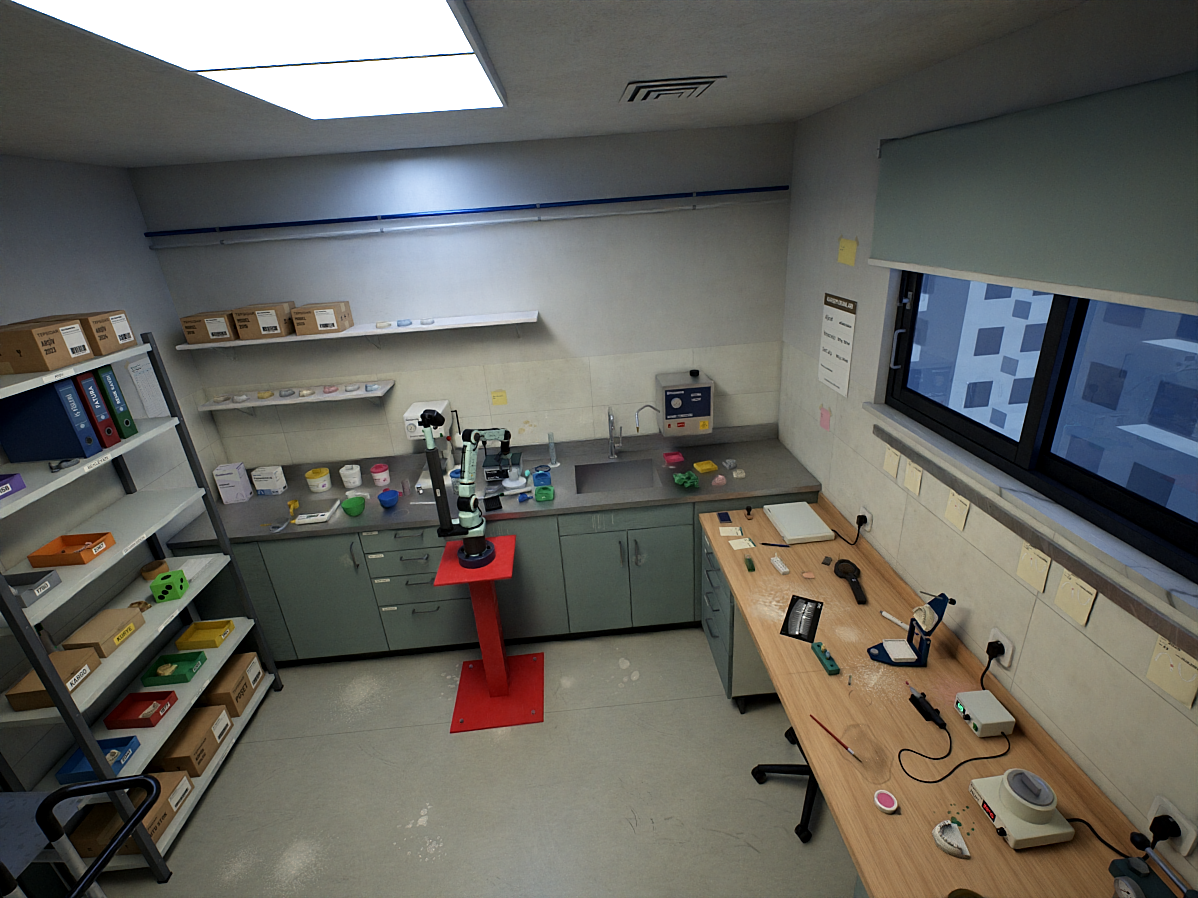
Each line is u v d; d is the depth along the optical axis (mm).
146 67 1183
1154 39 1082
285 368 3030
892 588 2158
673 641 3071
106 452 2001
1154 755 1203
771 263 2976
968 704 1580
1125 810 1282
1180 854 1165
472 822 2219
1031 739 1522
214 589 2806
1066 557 1367
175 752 2329
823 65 1615
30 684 1809
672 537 2853
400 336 3003
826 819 2136
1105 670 1302
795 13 1145
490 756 2488
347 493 2997
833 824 2117
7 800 1457
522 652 3072
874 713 1644
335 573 2813
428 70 1231
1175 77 1003
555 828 2175
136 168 2636
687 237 2901
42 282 2165
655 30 1188
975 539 1704
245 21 879
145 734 2146
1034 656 1512
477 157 2705
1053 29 1296
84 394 1965
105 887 2087
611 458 3233
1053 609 1436
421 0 848
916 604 2013
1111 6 1159
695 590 2986
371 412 3151
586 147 2717
